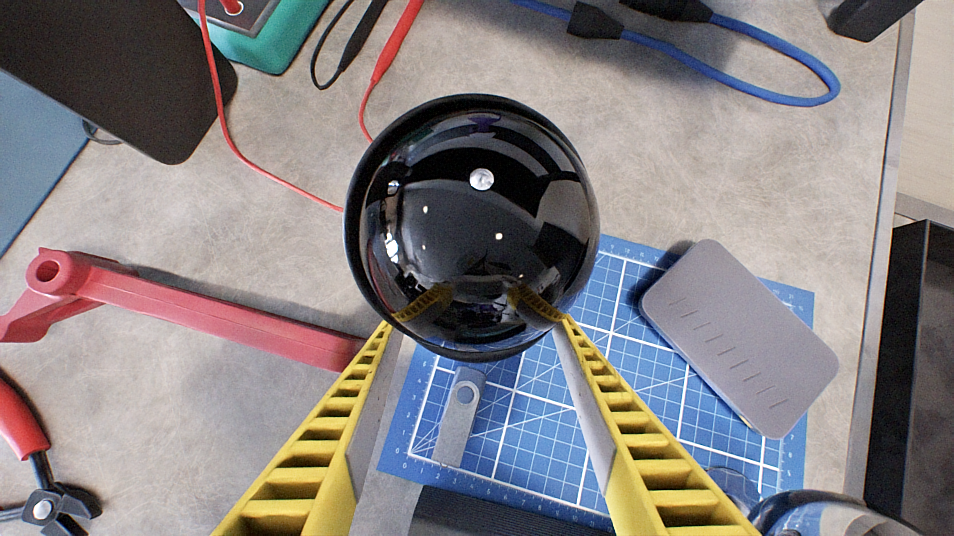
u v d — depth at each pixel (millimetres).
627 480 90
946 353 385
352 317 221
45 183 234
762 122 262
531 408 208
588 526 195
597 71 269
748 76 271
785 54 277
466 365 213
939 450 361
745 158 255
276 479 88
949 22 311
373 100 258
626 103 263
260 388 210
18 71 154
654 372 215
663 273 221
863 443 211
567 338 145
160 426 204
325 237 233
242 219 234
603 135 256
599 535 186
